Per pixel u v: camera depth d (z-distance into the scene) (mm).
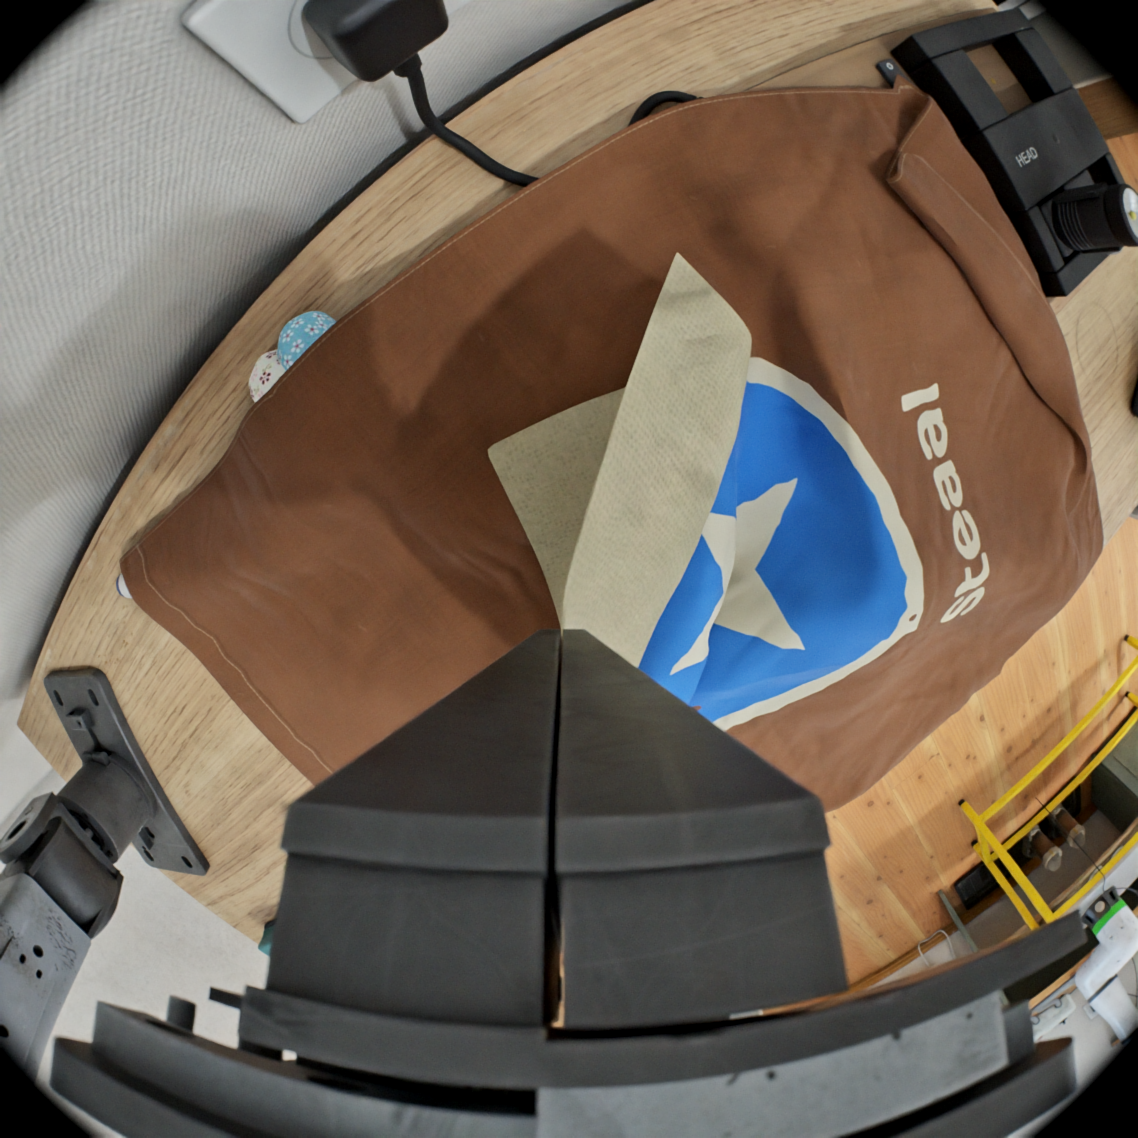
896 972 1822
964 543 219
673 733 65
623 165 190
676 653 250
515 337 222
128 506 246
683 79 185
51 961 142
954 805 1495
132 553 241
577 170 187
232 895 353
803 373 216
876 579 209
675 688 259
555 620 268
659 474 169
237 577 240
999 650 285
